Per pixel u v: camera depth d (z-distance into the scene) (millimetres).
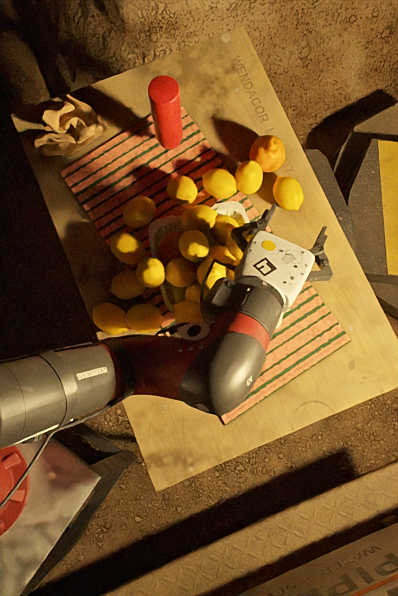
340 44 1867
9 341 1885
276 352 1065
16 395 594
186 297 1028
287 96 1924
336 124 2043
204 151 1155
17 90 2082
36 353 664
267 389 1051
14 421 590
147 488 1782
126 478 1790
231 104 1181
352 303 1089
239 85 1190
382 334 1076
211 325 756
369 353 1068
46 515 1147
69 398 652
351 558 1144
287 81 1888
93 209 1130
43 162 1157
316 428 1818
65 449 1201
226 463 1797
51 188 1144
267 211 904
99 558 1742
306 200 1135
